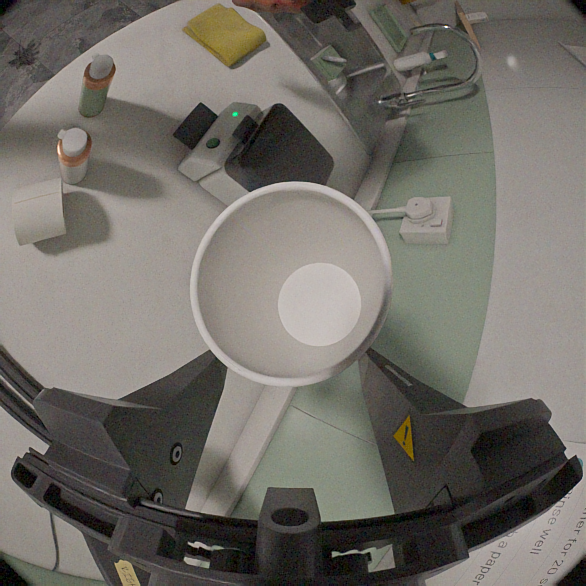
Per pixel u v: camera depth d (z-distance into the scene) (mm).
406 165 594
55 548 170
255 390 475
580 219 262
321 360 125
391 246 499
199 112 323
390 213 545
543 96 394
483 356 301
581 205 266
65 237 255
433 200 446
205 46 328
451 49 841
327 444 368
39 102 186
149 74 285
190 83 333
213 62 349
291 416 434
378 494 280
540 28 499
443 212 419
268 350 135
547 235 302
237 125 320
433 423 61
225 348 108
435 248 434
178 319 372
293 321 187
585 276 232
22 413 195
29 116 182
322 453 363
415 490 63
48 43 521
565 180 301
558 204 301
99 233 286
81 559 202
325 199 108
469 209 423
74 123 232
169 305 361
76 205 259
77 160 190
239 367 97
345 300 181
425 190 515
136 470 51
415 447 67
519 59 515
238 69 383
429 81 767
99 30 690
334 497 310
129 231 313
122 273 312
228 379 435
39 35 453
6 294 201
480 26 857
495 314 316
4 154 171
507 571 103
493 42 676
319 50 744
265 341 144
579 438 152
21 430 200
